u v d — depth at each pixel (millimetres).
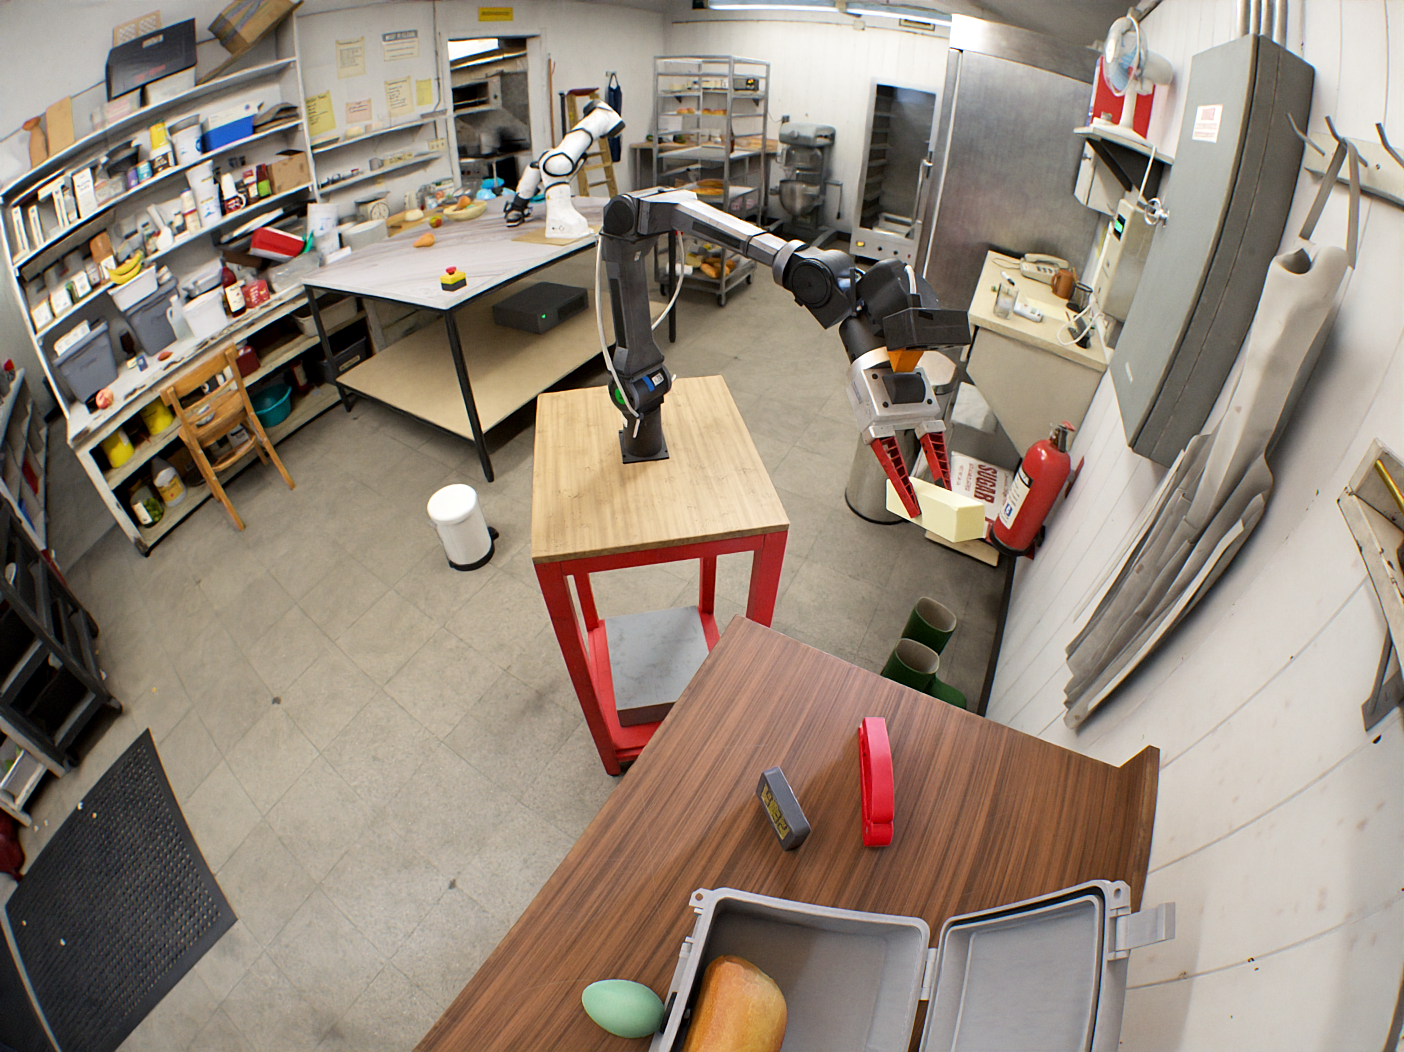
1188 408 655
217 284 1918
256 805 1144
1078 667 835
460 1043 323
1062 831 496
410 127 2820
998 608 1827
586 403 1045
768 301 3746
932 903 454
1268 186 389
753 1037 295
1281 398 361
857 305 551
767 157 4831
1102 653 728
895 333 455
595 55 3844
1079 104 1540
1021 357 1493
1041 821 509
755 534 821
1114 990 172
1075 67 1439
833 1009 373
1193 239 569
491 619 1748
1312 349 358
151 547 1843
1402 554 147
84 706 1028
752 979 346
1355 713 195
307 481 2234
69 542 1787
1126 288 1013
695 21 4149
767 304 3703
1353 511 199
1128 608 674
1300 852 188
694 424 1000
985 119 1811
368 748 1361
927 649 1303
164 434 1770
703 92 4692
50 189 813
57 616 1150
